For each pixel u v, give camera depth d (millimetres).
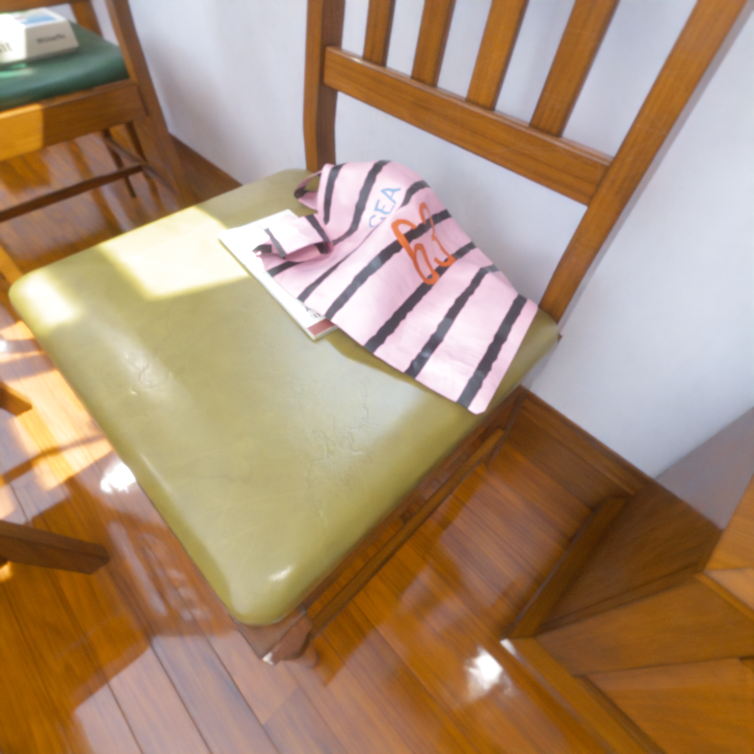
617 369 606
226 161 1128
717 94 380
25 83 743
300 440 332
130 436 335
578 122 472
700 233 446
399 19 560
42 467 790
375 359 385
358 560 715
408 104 458
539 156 390
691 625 322
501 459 840
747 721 338
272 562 281
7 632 633
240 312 413
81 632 637
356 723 587
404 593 688
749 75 359
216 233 488
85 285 428
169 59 1056
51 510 744
